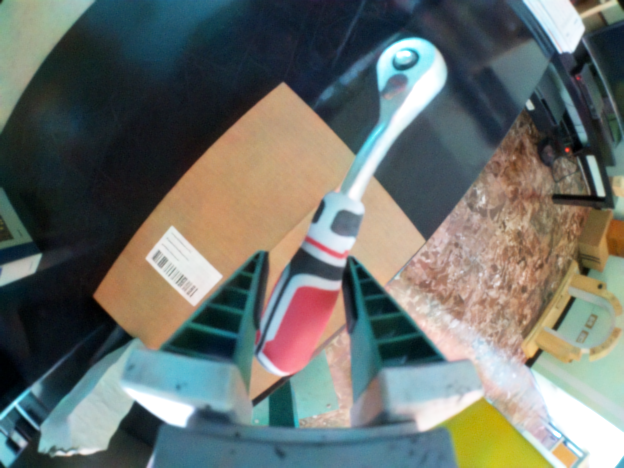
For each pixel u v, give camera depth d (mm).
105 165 224
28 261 198
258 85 237
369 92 252
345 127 255
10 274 169
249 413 64
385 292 85
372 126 258
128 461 225
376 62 248
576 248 1240
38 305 227
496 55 266
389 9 239
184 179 237
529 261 1153
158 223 238
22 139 193
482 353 1191
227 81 232
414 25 246
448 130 270
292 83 241
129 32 202
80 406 126
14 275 178
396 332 79
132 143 226
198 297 254
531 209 1107
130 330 248
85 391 155
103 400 153
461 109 269
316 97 246
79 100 205
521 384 1346
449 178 278
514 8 258
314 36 235
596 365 798
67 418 110
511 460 671
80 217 226
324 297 89
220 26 219
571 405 889
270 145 244
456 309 1106
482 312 1139
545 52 278
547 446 1931
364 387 64
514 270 1139
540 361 1201
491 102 274
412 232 276
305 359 95
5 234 173
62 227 223
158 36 210
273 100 237
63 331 238
